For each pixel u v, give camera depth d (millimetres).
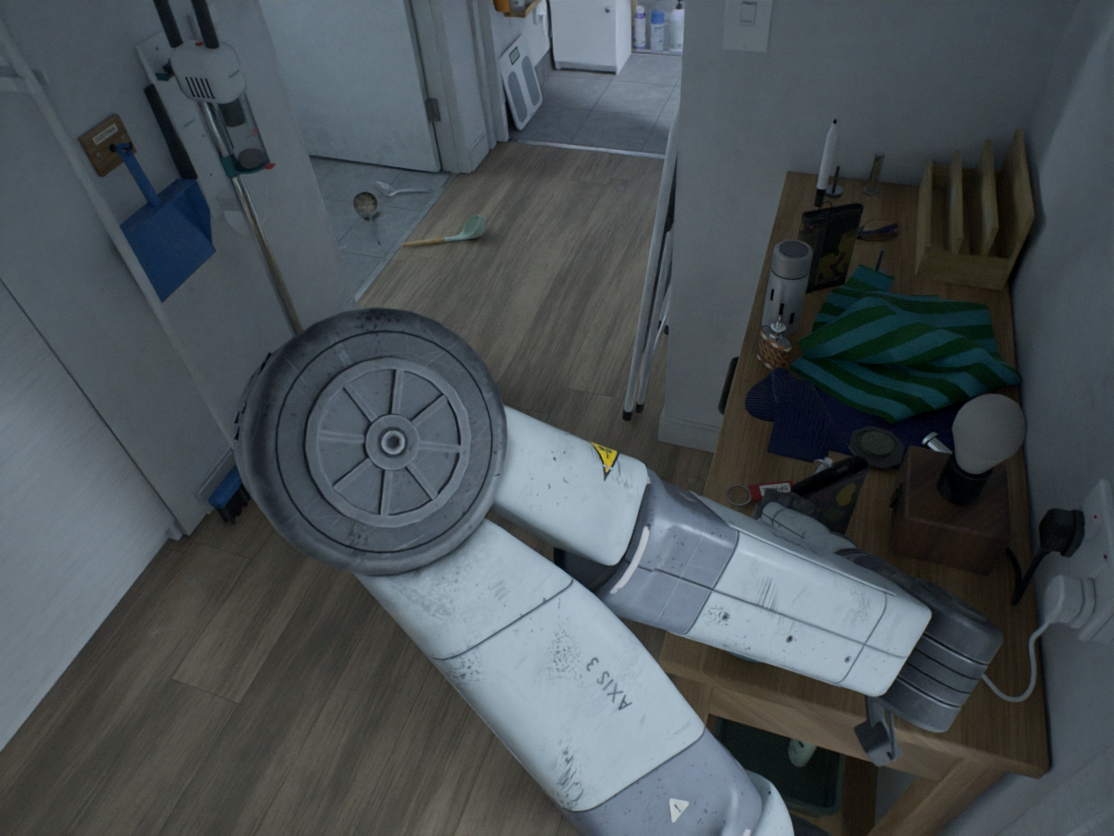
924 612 435
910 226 1203
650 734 345
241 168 1617
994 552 749
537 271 2522
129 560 1710
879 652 424
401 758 1484
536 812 1401
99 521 1609
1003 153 1218
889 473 879
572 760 327
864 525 834
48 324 1413
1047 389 864
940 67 1161
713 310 1642
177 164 1593
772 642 395
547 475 325
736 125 1335
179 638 1693
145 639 1697
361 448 275
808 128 1296
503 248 2625
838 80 1224
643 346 1899
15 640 1472
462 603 304
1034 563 694
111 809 1453
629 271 2488
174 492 1808
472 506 296
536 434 324
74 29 1348
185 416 1794
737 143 1358
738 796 366
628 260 2529
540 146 3095
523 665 316
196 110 1623
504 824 1390
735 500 869
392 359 278
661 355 2208
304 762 1490
